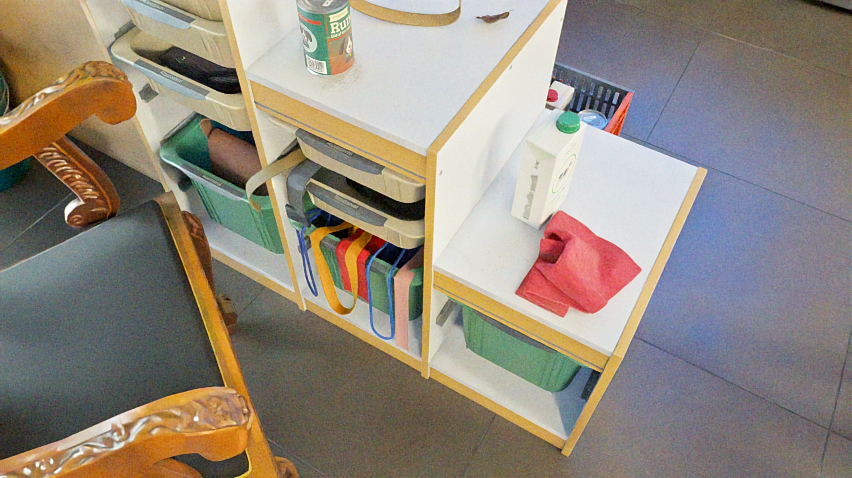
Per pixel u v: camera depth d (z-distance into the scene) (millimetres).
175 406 617
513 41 1016
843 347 1476
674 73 2040
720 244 1644
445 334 1381
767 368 1442
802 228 1679
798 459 1322
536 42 1056
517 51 1000
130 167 1765
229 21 899
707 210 1710
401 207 1170
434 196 936
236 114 1099
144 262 991
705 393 1404
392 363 1433
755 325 1506
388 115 911
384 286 1260
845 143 1868
